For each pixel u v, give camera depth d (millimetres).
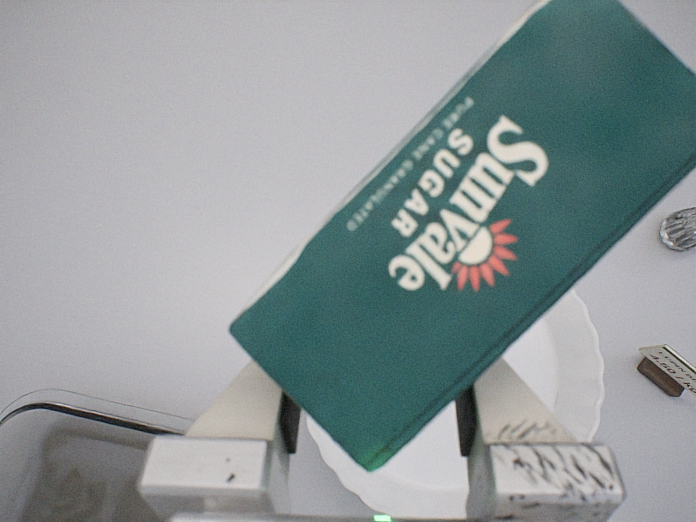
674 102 84
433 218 89
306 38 611
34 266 538
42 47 602
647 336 533
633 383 521
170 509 103
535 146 87
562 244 87
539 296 88
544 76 86
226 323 528
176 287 536
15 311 526
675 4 636
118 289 534
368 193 92
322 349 94
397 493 463
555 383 512
